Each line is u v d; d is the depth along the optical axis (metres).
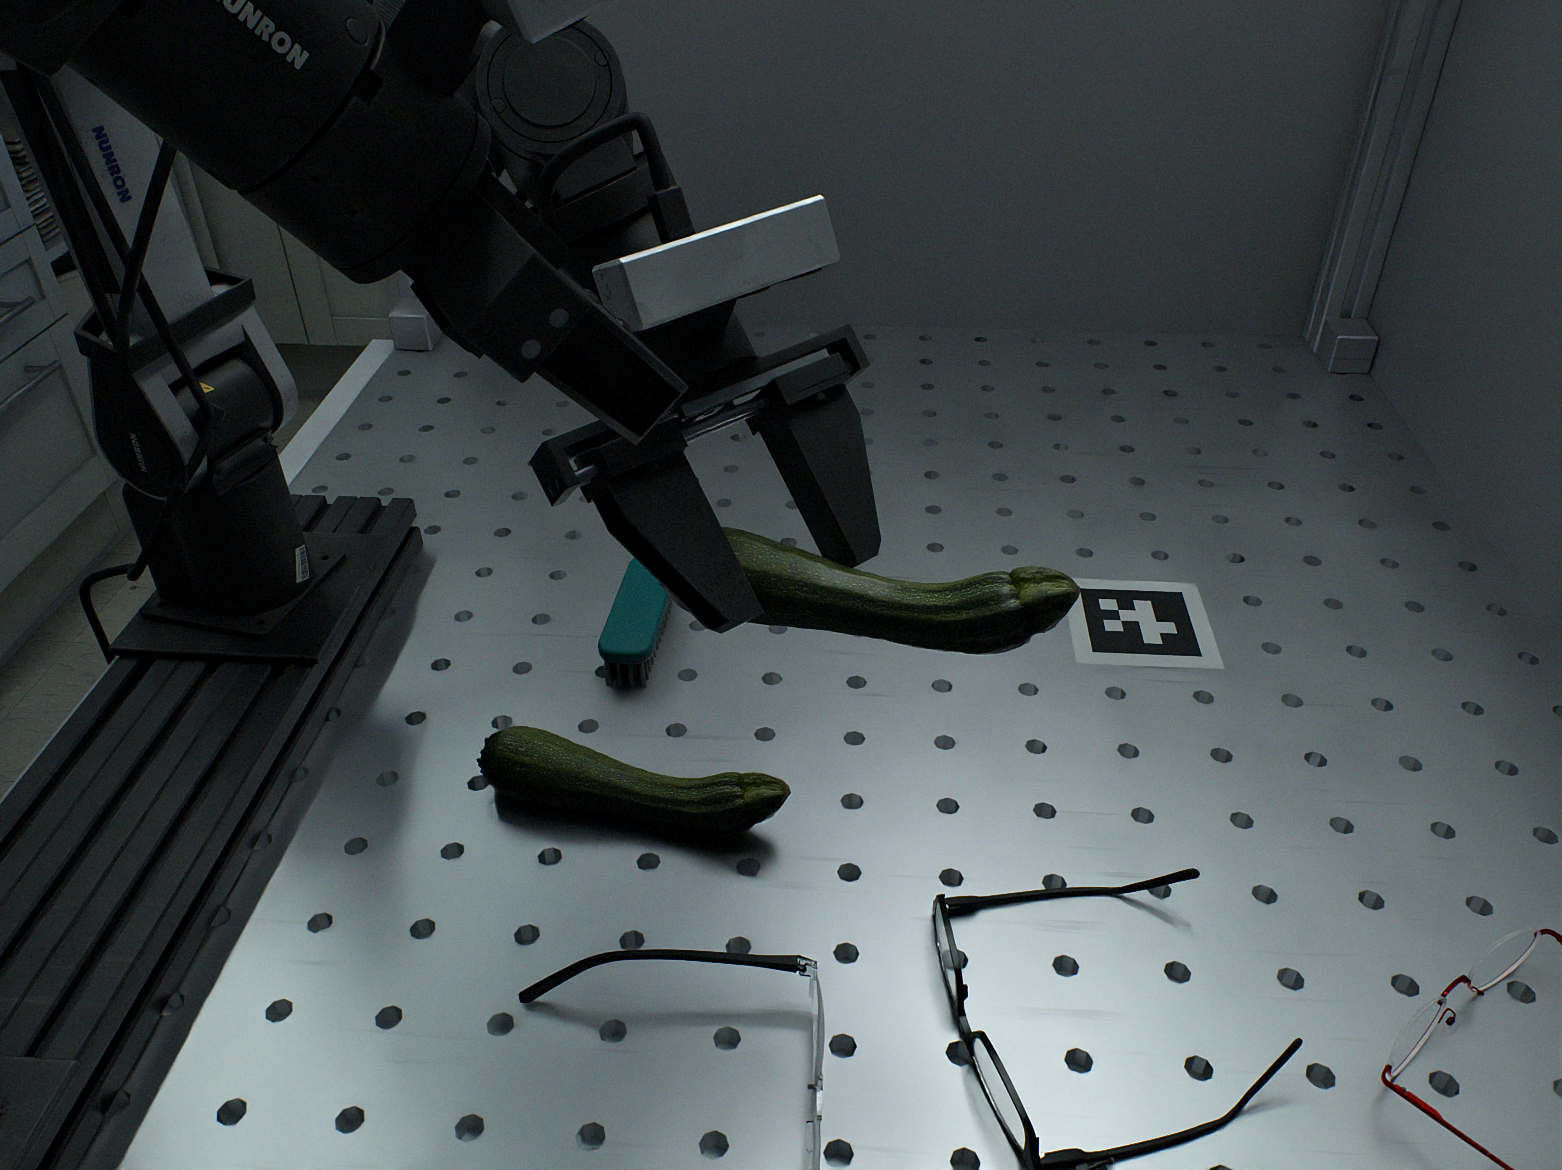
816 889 0.621
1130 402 1.043
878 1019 0.559
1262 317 1.140
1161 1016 0.559
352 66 0.282
